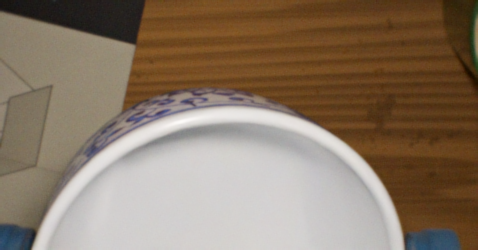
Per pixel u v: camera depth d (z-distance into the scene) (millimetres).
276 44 538
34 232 243
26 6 537
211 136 269
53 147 553
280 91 544
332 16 533
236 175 274
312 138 221
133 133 215
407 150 548
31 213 563
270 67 541
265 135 267
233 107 217
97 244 270
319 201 268
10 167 557
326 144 222
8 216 564
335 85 541
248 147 271
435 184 551
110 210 270
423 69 538
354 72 539
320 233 270
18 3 537
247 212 279
